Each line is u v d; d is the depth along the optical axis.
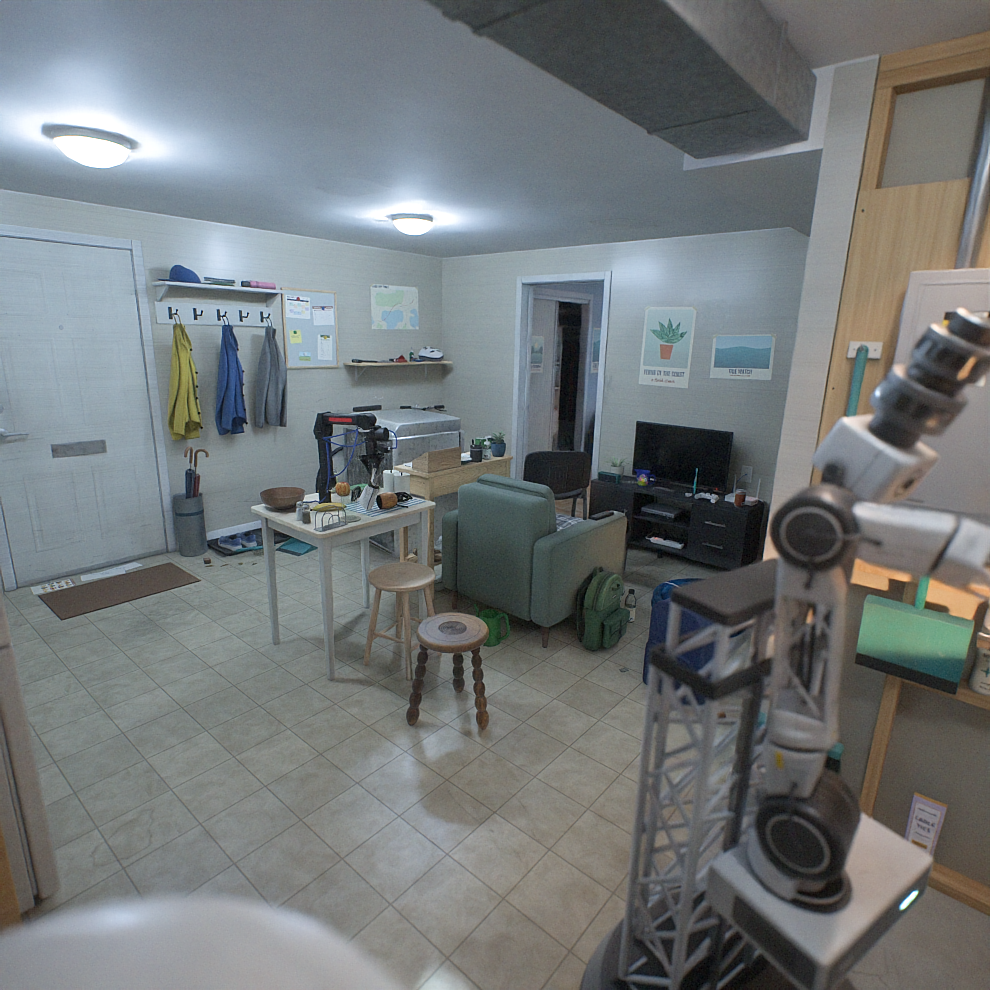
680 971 1.069
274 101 1.933
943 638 1.600
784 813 0.951
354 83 1.778
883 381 0.969
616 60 1.202
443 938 1.610
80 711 2.520
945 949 1.612
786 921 0.930
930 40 1.447
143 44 1.565
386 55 1.594
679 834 1.967
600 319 7.495
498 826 1.981
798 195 2.162
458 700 2.658
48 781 2.129
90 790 2.093
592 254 4.752
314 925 0.396
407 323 5.613
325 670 2.869
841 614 0.940
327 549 2.623
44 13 1.421
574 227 4.019
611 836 1.952
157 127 2.211
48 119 2.153
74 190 3.276
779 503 1.870
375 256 5.210
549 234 4.317
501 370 5.563
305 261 4.722
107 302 3.759
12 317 3.422
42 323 3.531
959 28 1.389
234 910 0.403
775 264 3.913
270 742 2.358
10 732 1.514
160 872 1.784
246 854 1.853
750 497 4.123
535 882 1.781
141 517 4.141
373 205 3.477
